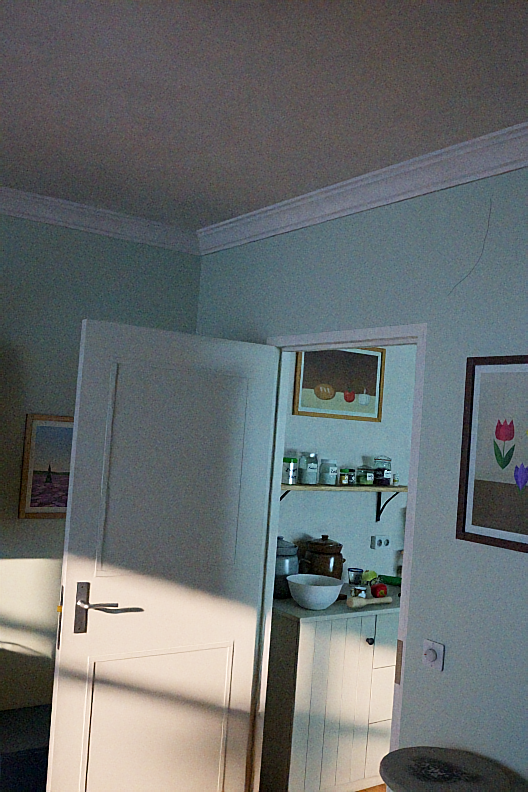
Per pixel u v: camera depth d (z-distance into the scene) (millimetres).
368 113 2133
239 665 3039
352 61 1836
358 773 3595
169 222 3489
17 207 3185
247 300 3358
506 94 1945
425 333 2474
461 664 2239
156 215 3383
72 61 1938
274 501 3171
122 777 2754
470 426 2271
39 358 3275
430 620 2352
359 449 4307
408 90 1969
